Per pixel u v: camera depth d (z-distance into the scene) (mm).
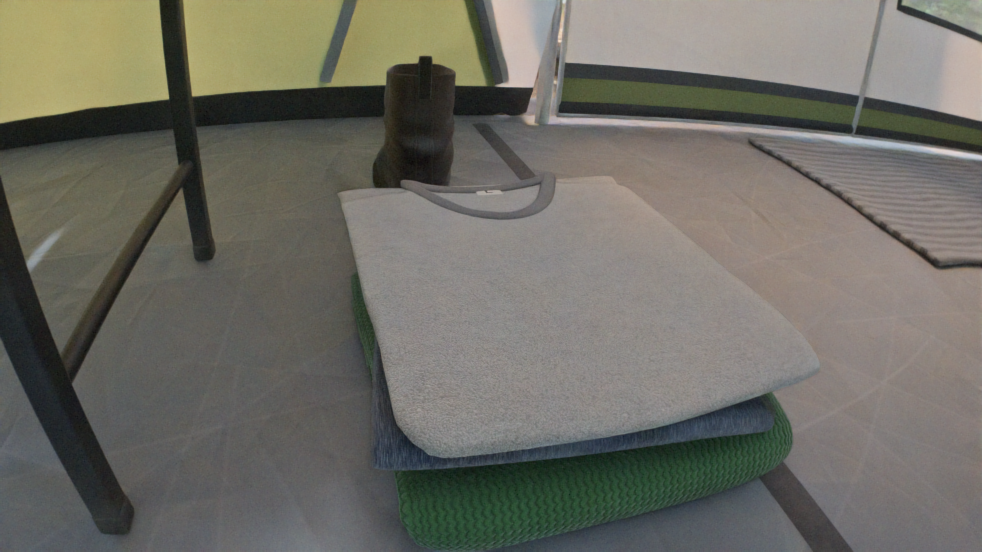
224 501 342
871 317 576
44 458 346
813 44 1124
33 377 235
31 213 684
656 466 331
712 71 1120
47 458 346
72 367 271
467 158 909
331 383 448
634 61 1080
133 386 421
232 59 921
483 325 350
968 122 1330
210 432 391
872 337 542
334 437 400
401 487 311
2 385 401
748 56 1115
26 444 353
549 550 330
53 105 883
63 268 567
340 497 356
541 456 296
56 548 287
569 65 1059
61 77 837
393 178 632
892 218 829
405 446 283
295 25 899
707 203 818
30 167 843
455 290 381
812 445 409
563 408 289
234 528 325
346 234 664
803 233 758
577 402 294
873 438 414
